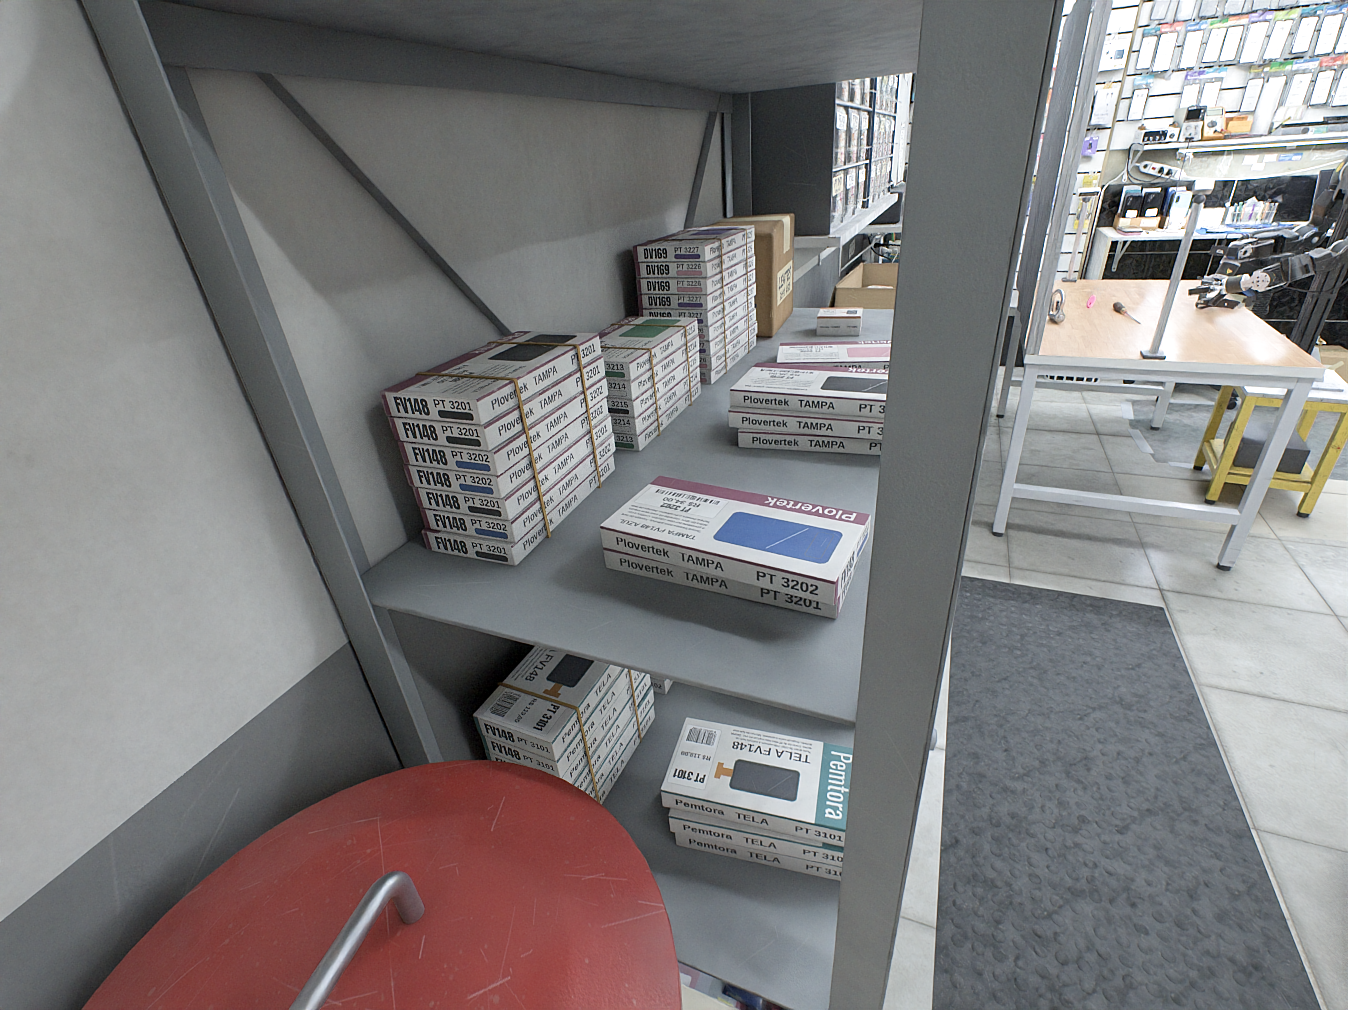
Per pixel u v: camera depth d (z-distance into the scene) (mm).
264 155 367
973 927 1230
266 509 396
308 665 438
